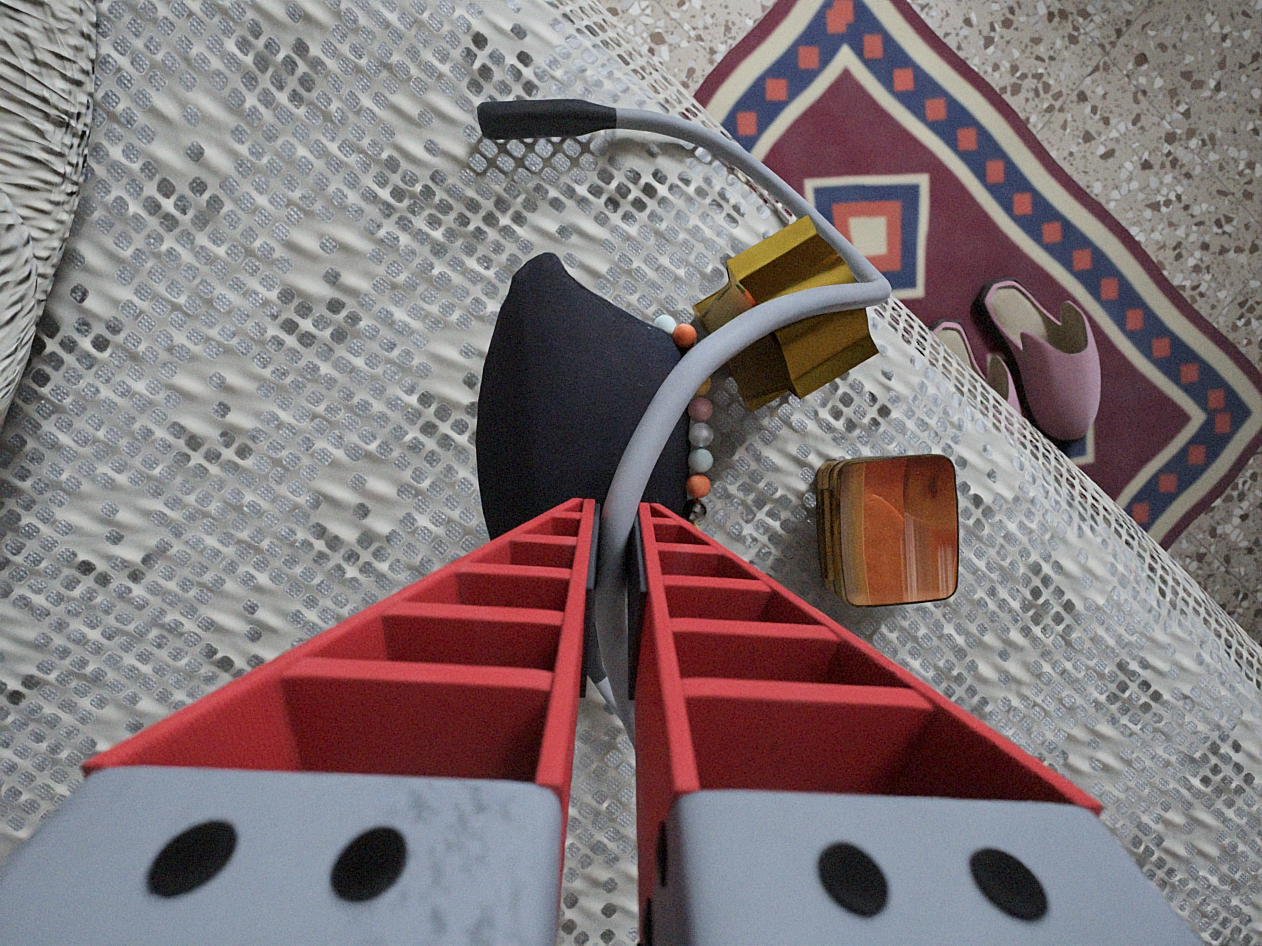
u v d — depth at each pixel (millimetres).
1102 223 752
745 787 56
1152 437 783
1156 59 742
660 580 71
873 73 714
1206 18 742
